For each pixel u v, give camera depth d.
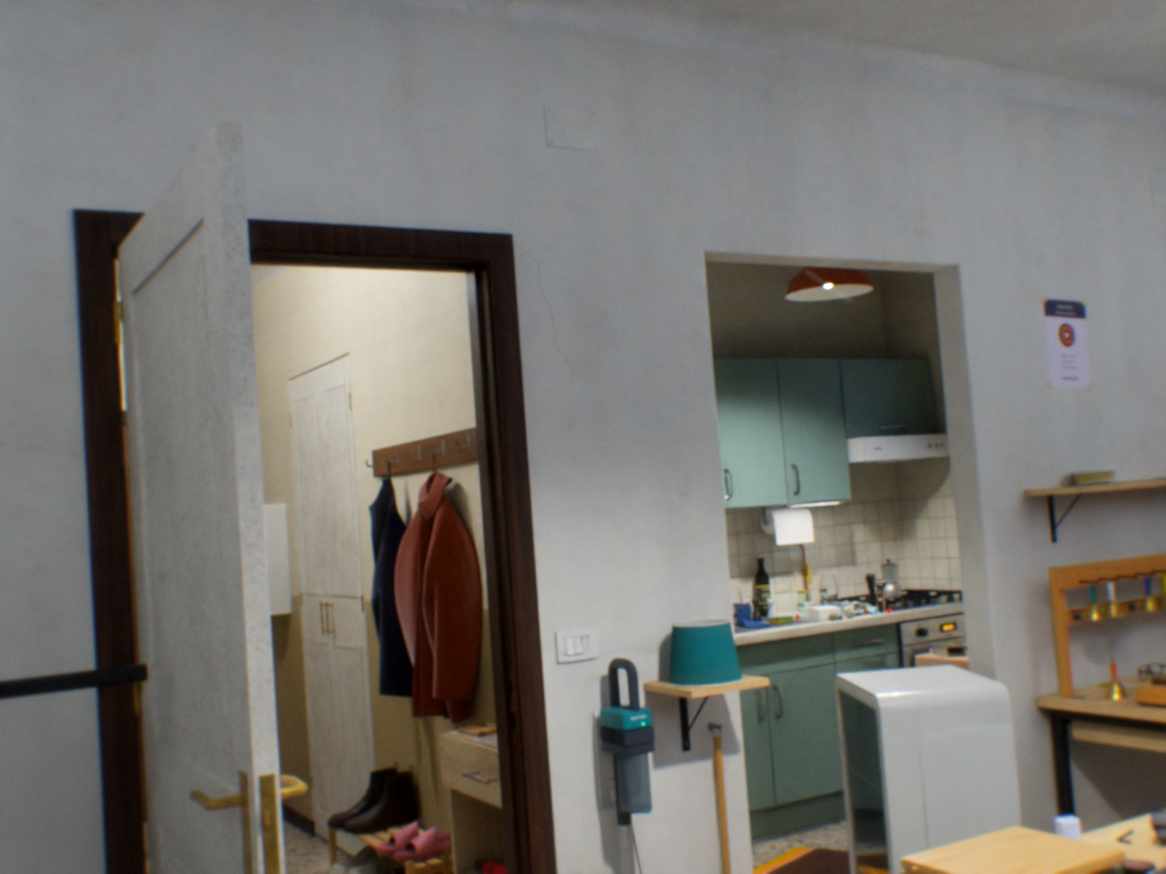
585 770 3.084
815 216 3.630
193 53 2.742
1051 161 4.191
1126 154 4.402
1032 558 3.973
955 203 3.935
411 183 2.983
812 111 3.660
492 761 3.489
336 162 2.890
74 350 2.563
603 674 3.134
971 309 3.930
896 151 3.822
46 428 2.523
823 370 5.855
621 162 3.298
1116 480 4.218
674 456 3.302
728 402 5.553
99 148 2.623
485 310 3.075
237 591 1.849
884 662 5.585
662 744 3.205
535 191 3.156
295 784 1.914
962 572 3.956
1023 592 3.938
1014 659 3.891
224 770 1.999
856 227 3.709
